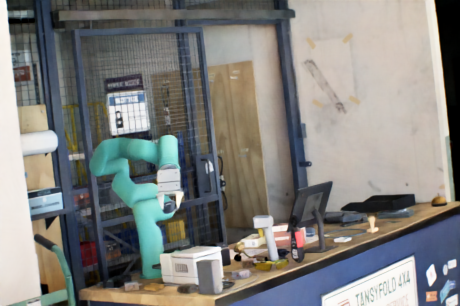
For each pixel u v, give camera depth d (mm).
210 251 3667
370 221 4427
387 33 6564
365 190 6824
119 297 3654
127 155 3904
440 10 10229
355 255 4117
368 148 6769
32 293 3601
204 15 6121
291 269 3746
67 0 6255
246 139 7400
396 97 6583
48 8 5181
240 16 6419
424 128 6479
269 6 7141
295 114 7007
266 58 7216
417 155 6536
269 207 7363
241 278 3660
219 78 7491
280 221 7315
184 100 5964
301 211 4072
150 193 3990
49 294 3287
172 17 5876
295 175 7010
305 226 4151
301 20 6984
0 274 3484
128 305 3658
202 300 3396
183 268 3653
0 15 3540
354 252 4111
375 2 6591
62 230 5206
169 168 3678
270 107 7247
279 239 4348
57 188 5018
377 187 6761
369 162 6778
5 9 3560
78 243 5295
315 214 4106
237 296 3460
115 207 5625
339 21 6788
